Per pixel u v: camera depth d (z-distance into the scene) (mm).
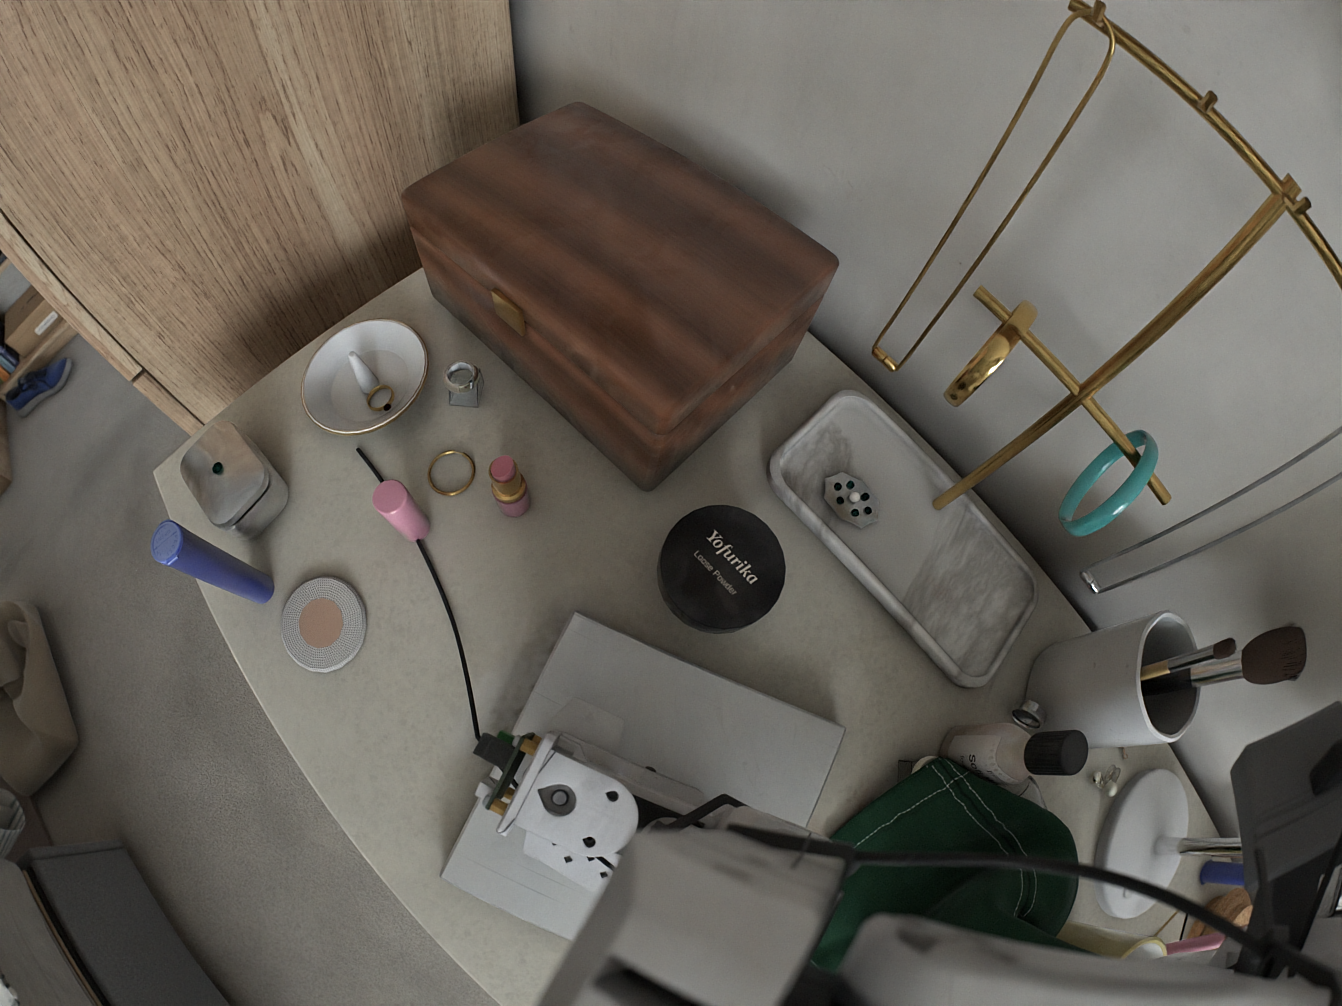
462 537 325
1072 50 137
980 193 229
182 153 276
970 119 205
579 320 263
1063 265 214
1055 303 232
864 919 242
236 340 436
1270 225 83
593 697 279
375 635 301
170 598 1027
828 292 370
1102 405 239
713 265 280
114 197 256
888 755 282
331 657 291
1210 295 149
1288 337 118
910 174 256
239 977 718
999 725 242
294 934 781
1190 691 200
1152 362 197
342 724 281
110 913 583
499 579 316
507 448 347
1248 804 57
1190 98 84
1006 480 334
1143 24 100
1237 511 181
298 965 753
